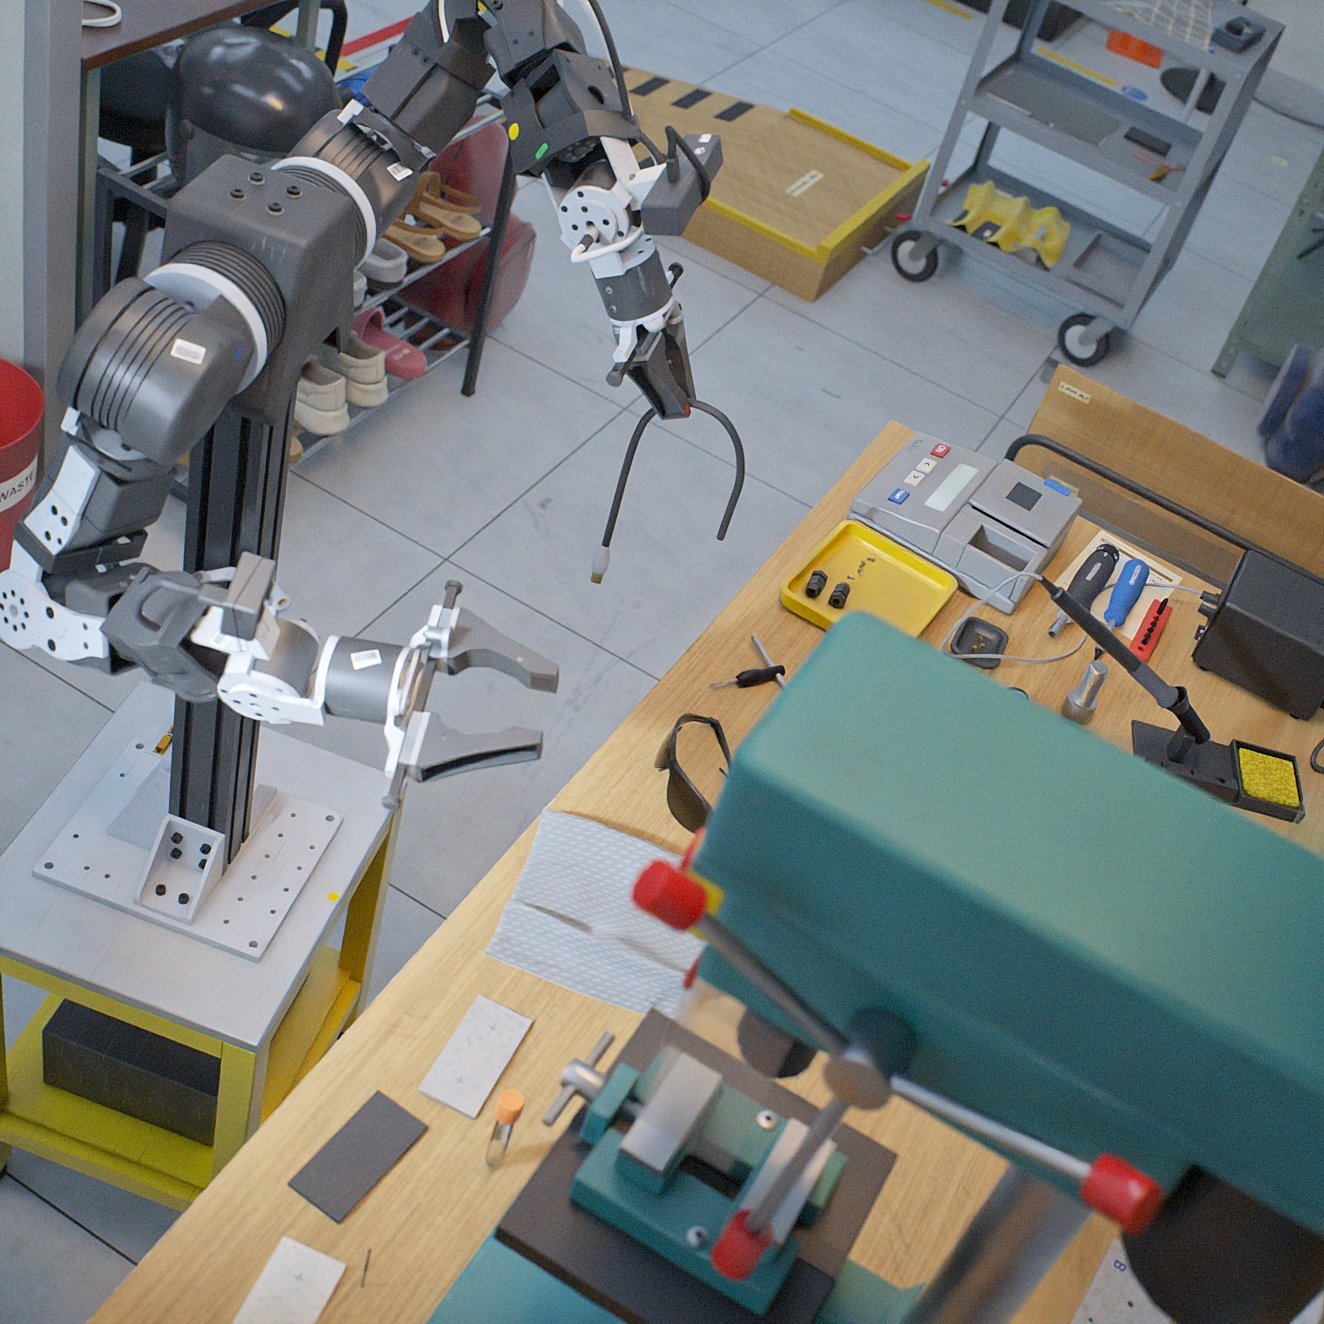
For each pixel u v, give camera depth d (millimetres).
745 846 694
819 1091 1254
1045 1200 783
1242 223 4803
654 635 2842
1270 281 3904
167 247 1229
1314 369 3736
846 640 744
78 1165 1783
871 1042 714
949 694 736
